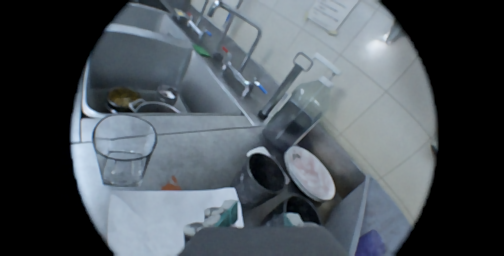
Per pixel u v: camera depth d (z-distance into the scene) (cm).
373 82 48.0
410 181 43.1
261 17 72.7
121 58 59.6
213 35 93.3
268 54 72.6
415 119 41.3
